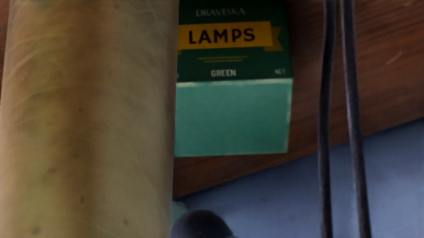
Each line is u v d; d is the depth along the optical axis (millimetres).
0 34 466
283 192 530
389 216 484
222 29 429
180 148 444
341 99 491
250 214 533
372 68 473
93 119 151
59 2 167
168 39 175
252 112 423
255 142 439
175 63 179
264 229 522
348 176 512
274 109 421
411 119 501
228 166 536
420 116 499
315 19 450
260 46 420
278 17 430
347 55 418
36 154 149
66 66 158
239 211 539
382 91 486
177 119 429
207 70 414
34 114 155
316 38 460
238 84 410
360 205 392
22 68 164
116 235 141
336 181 515
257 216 530
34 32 166
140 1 171
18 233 142
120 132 152
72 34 162
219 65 415
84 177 145
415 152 497
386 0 439
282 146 440
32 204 144
